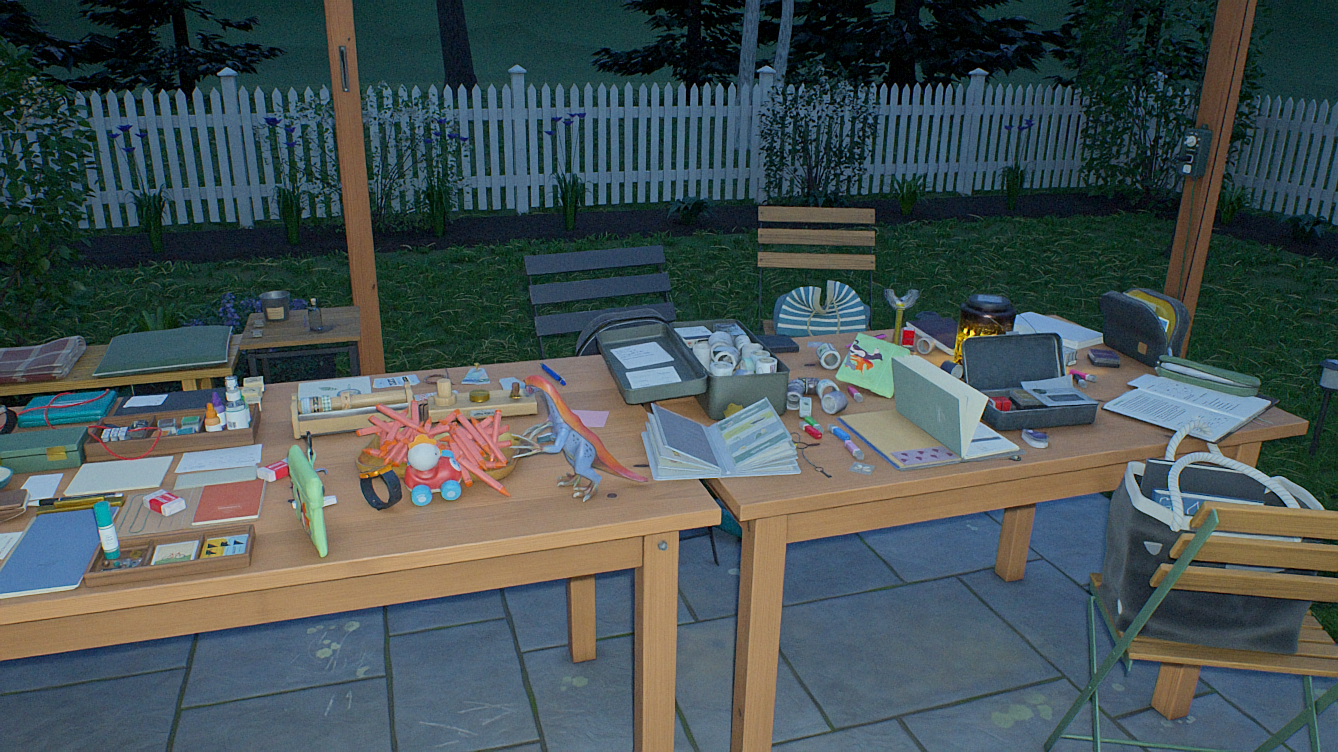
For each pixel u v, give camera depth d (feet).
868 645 7.515
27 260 11.032
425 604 7.976
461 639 7.521
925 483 4.969
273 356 9.372
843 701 6.867
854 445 5.264
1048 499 5.551
